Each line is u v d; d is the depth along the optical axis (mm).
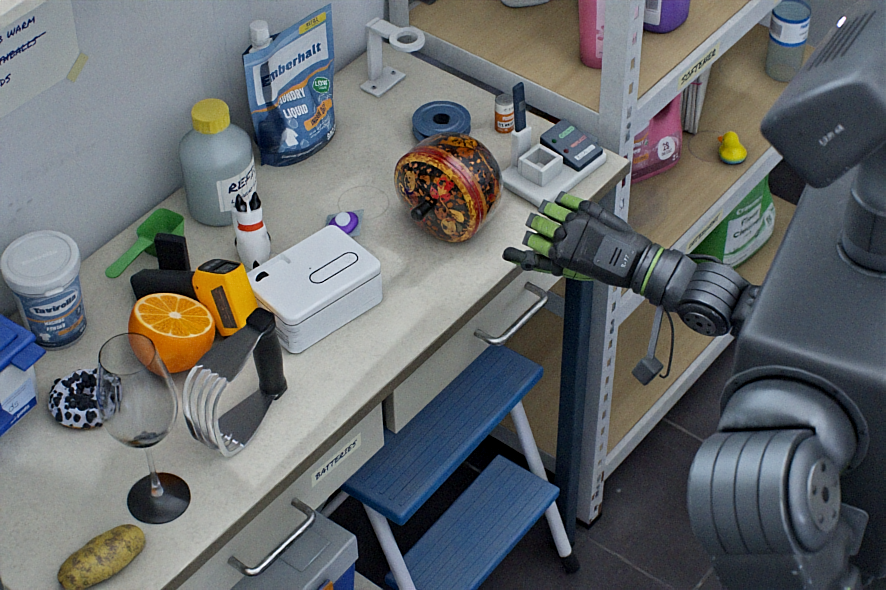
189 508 1718
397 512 2210
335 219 2008
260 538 1792
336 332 1898
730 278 1741
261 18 2088
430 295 1938
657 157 2569
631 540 2705
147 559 1671
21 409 1796
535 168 2035
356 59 2273
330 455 1836
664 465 2818
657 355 2827
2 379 1742
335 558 2098
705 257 1782
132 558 1656
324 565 2088
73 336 1880
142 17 1905
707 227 2543
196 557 1674
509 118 2133
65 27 1806
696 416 2896
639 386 2777
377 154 2124
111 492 1734
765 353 1226
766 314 1241
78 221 1977
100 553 1636
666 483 2790
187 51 1999
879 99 1108
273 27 2117
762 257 2996
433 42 2268
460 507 2489
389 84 2222
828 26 3123
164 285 1888
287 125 2085
